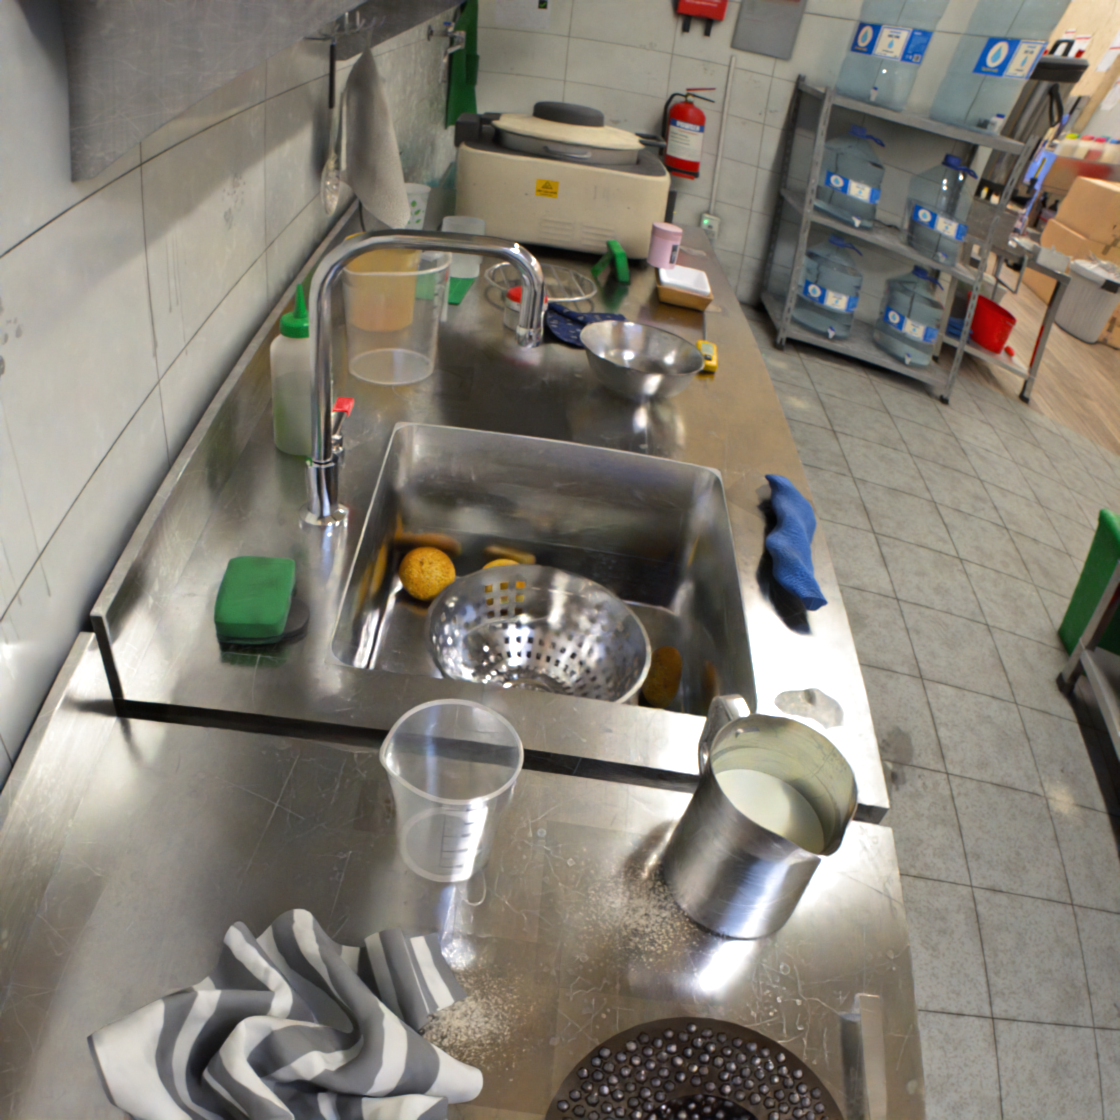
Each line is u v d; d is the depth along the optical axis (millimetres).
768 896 671
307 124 1040
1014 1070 1516
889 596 2239
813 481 2525
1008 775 1916
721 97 2456
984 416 3047
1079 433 3236
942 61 2119
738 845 641
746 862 650
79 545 743
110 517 794
